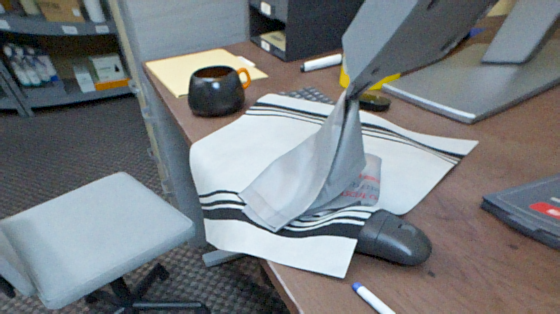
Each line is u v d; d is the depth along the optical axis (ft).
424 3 0.816
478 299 1.085
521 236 1.254
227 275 4.820
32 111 9.815
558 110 1.756
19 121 9.363
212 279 4.793
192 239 5.158
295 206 1.415
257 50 3.181
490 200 1.336
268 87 2.533
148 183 6.706
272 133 1.937
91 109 9.733
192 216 4.886
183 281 4.815
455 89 2.030
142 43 3.393
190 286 4.738
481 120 1.845
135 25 3.310
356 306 1.108
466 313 1.054
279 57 2.934
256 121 2.092
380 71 0.993
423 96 2.044
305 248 1.254
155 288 4.769
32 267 2.866
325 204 1.425
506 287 1.108
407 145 1.649
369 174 1.429
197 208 4.824
